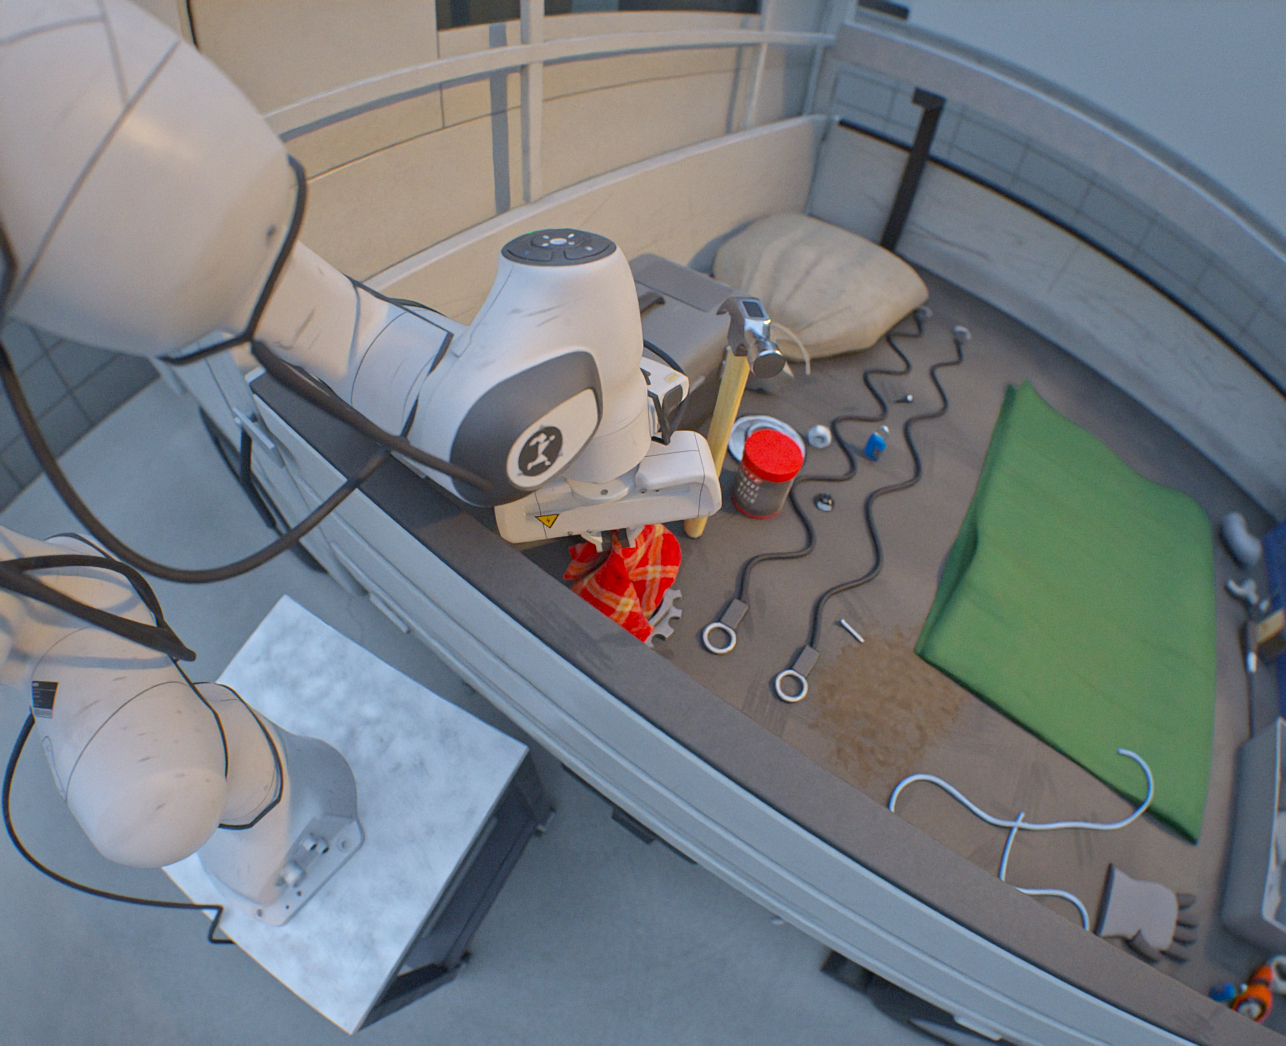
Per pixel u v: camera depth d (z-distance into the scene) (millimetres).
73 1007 622
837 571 729
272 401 436
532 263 301
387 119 487
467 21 509
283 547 254
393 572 490
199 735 262
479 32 491
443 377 303
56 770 196
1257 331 1837
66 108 74
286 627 657
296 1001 805
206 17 268
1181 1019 174
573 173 769
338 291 296
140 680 246
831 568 731
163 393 1775
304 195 180
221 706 338
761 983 922
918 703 625
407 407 313
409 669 1274
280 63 354
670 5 727
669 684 323
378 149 505
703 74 839
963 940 252
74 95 74
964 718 615
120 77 84
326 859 497
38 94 65
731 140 918
